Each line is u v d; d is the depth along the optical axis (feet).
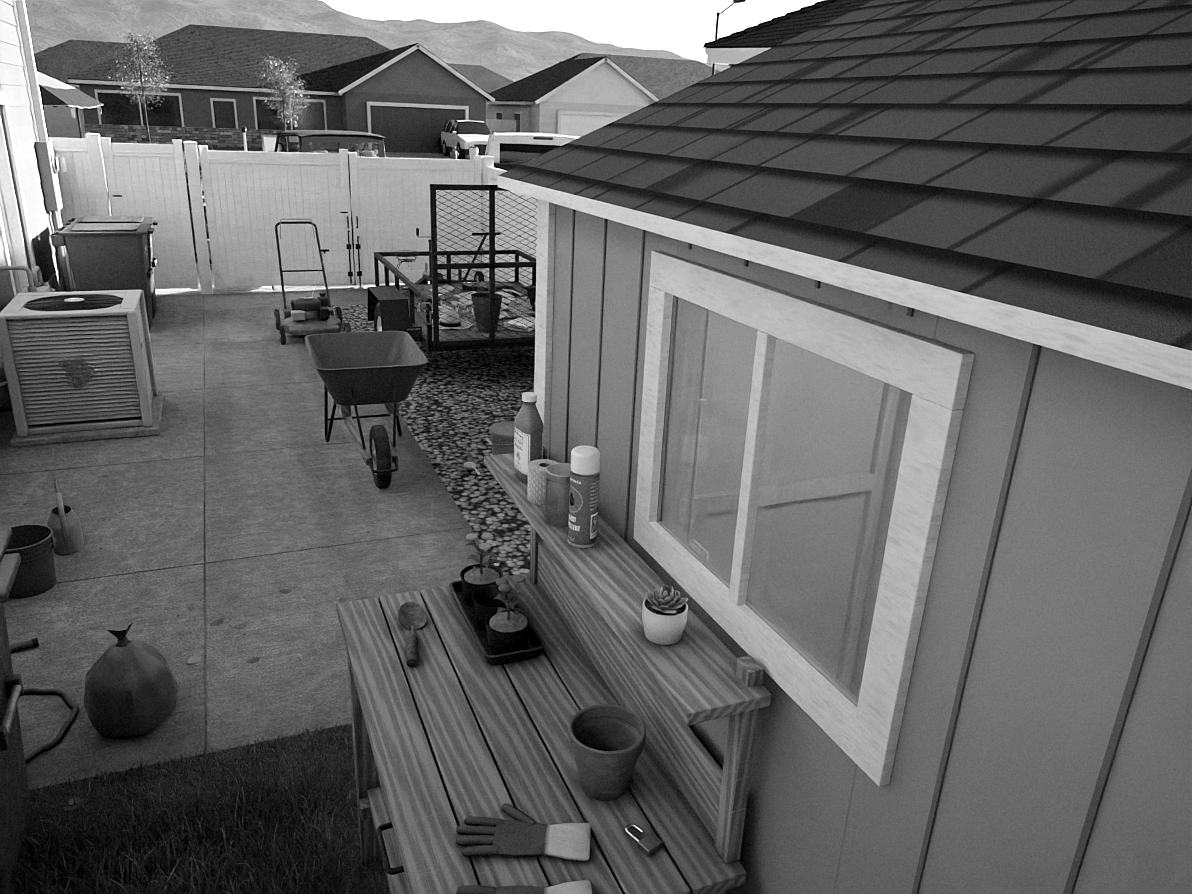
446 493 17.509
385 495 17.301
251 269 35.142
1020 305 2.843
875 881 4.355
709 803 5.533
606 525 6.777
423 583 14.141
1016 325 2.853
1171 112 3.733
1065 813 3.263
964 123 4.559
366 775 8.456
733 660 5.141
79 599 13.279
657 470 6.124
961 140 4.358
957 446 3.575
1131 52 4.577
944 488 3.633
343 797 9.682
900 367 3.740
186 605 13.242
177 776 9.881
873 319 3.963
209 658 12.005
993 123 4.403
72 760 10.058
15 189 25.632
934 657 3.817
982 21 6.313
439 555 15.054
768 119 6.096
